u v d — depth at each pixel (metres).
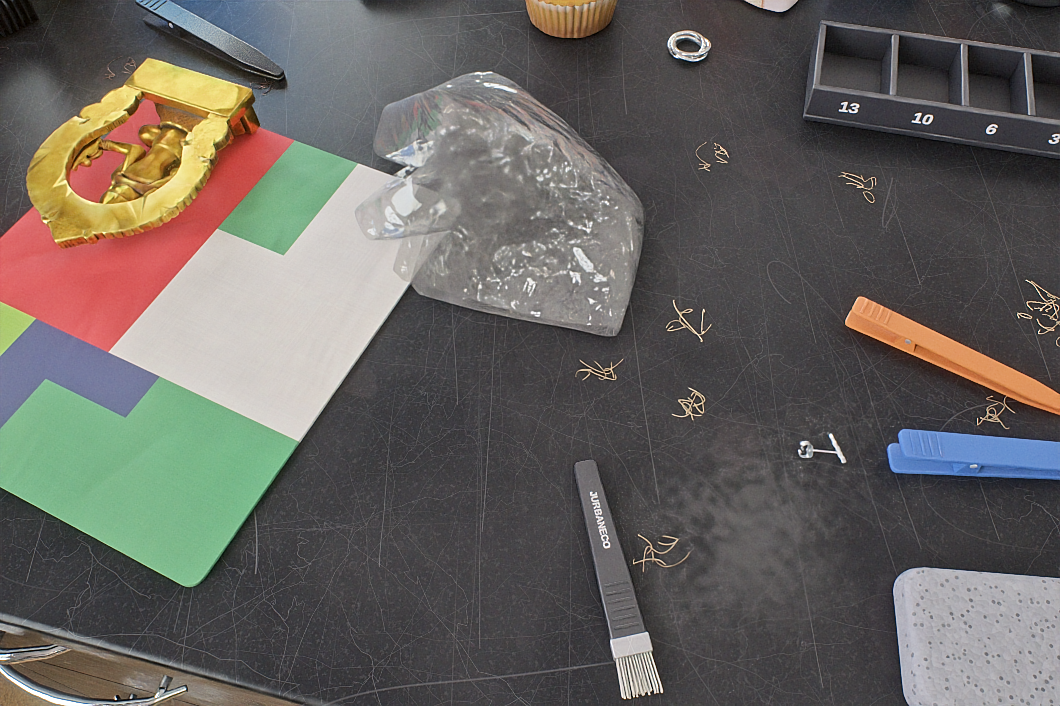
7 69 0.549
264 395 0.415
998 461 0.378
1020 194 0.478
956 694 0.323
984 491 0.385
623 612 0.354
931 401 0.409
